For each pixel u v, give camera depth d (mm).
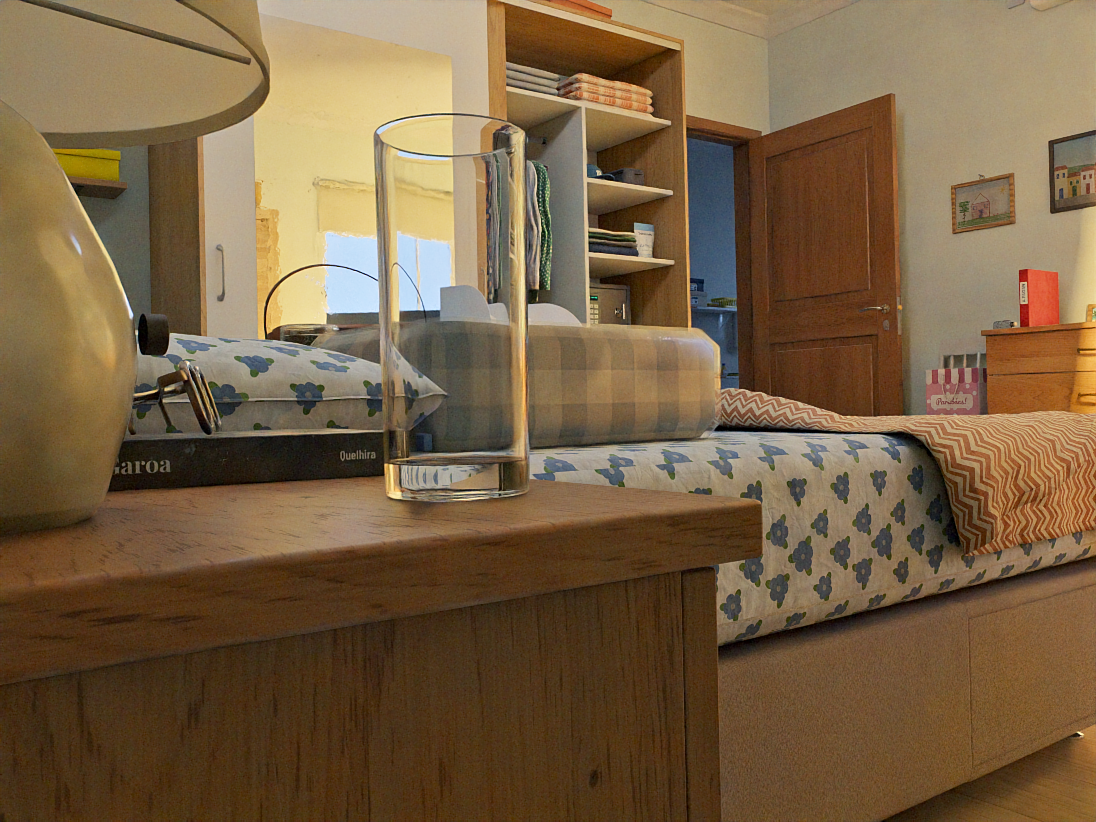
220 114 407
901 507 1239
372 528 291
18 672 208
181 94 419
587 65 4384
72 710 224
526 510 330
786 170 5098
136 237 3411
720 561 337
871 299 4655
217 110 409
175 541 271
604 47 4166
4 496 289
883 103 4581
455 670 286
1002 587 1445
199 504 378
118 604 220
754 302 5300
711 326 7881
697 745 346
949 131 4534
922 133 4649
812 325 4962
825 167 4881
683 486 1014
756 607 1073
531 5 3675
